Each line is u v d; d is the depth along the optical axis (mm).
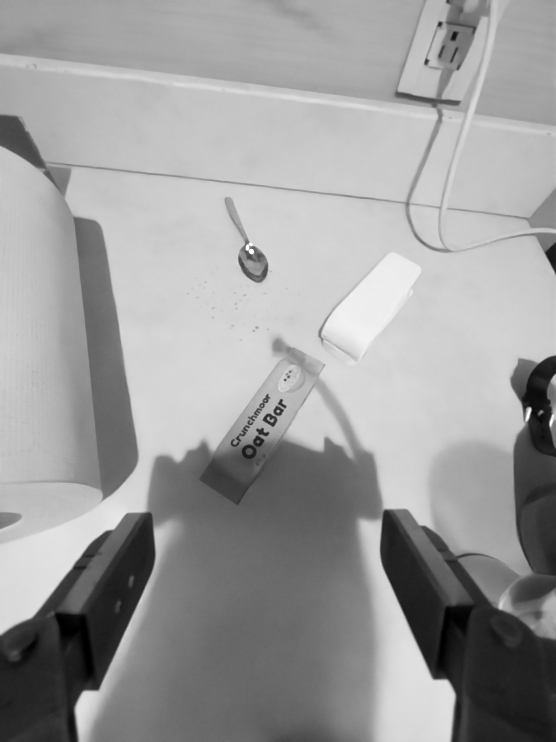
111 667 162
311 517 205
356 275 316
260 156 343
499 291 323
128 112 312
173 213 337
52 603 71
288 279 305
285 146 333
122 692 158
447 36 273
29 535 184
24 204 192
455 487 223
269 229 338
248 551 193
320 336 276
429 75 298
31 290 165
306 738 156
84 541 188
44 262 183
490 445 240
